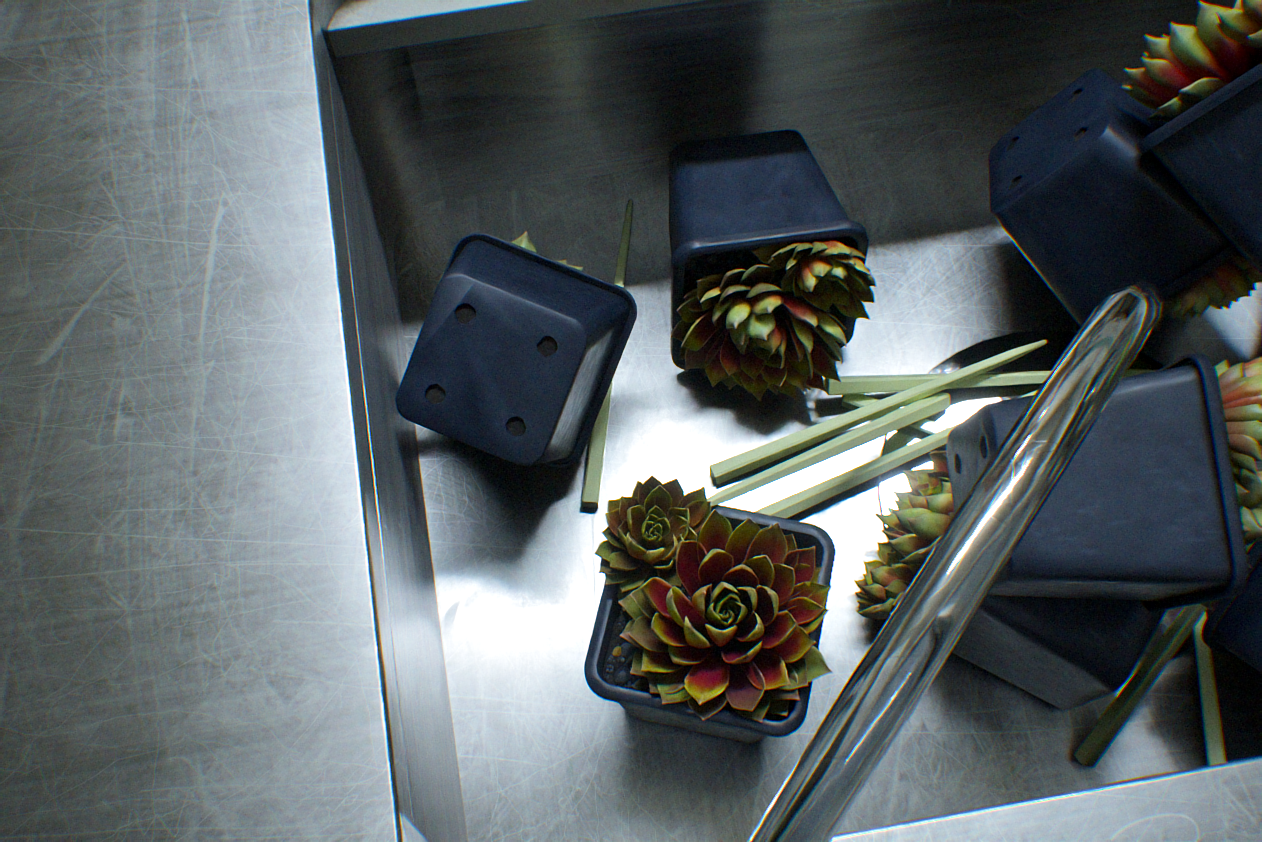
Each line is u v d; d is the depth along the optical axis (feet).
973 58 2.452
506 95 2.327
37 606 1.575
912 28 2.352
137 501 1.624
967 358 2.401
